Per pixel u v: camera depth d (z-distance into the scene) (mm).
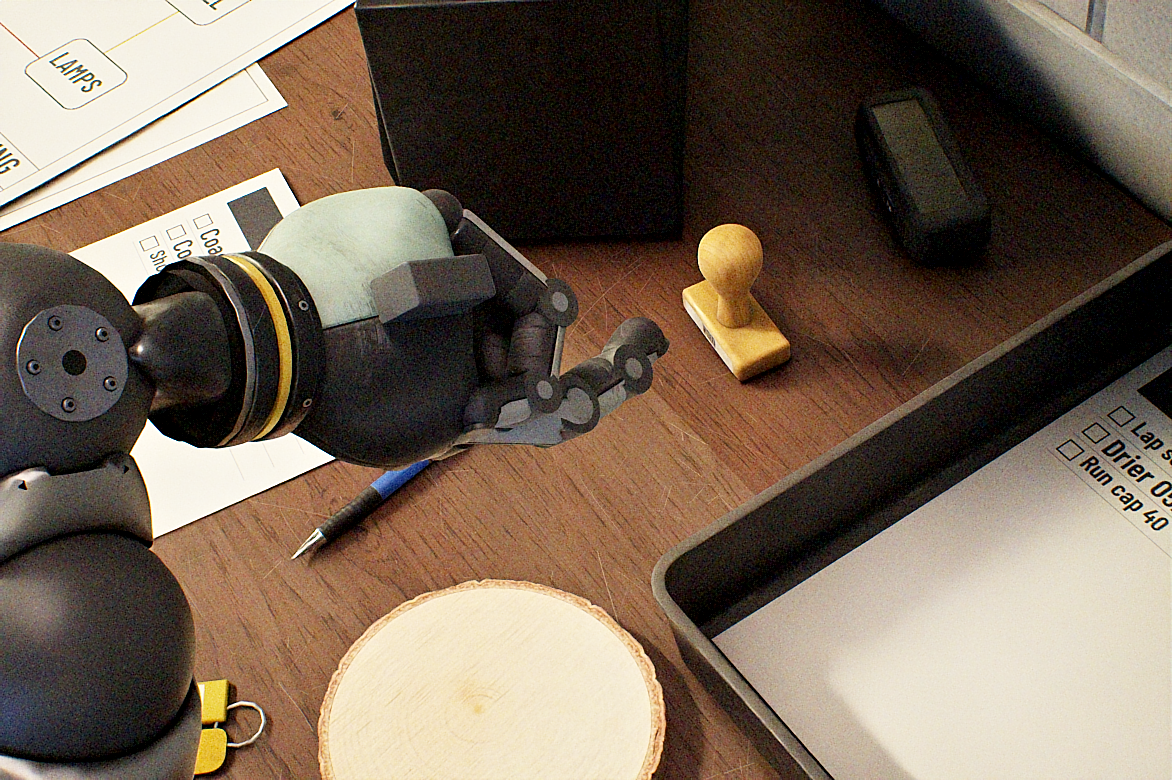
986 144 1019
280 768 815
